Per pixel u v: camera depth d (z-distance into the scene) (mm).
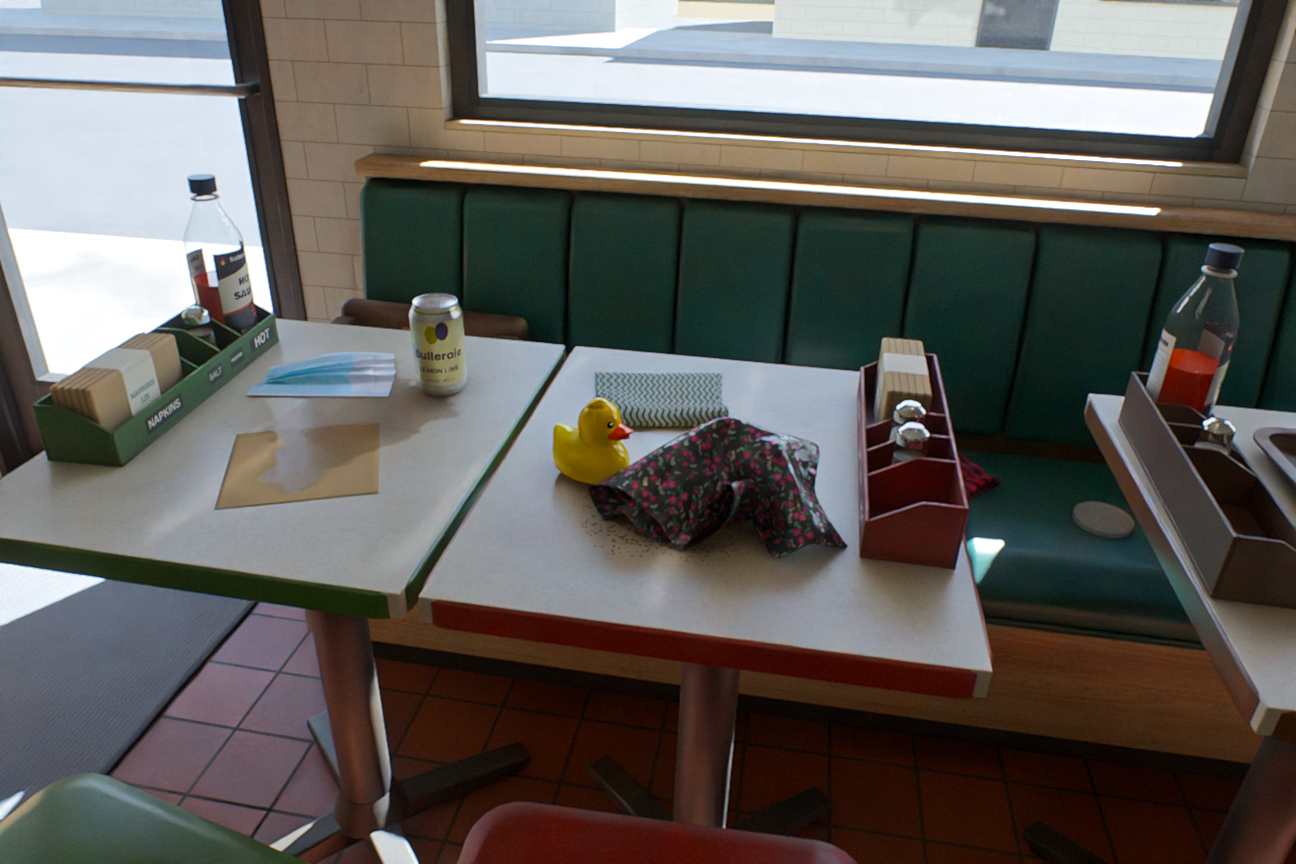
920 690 783
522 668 1793
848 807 1556
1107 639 1463
